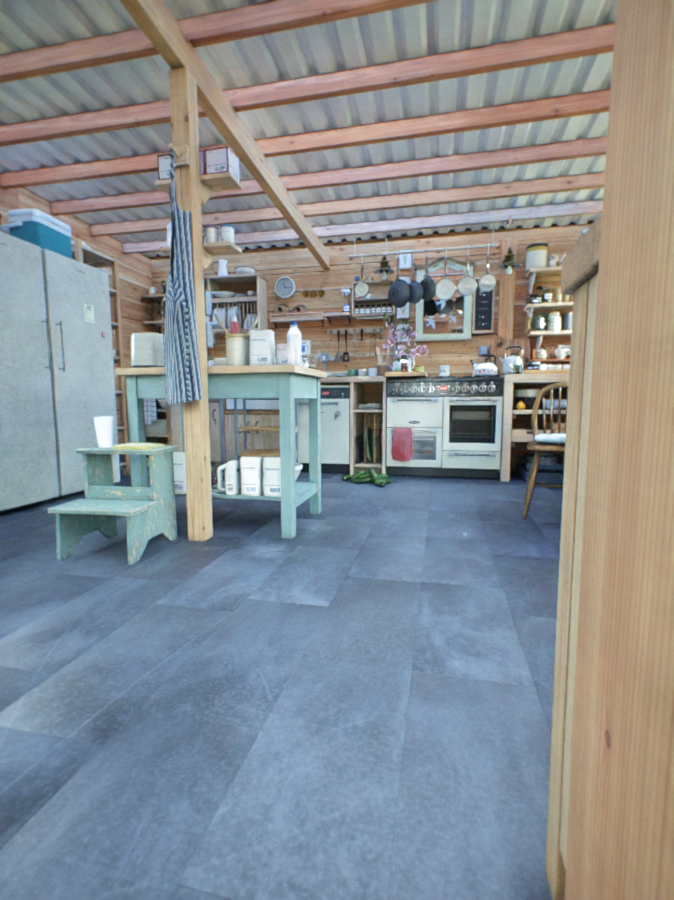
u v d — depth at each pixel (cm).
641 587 19.1
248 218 394.2
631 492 20.3
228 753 92.5
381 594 167.2
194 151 214.1
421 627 142.9
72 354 329.3
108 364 364.7
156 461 216.4
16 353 286.6
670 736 16.6
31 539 235.7
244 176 346.5
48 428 310.7
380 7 192.7
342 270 472.2
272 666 122.3
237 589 172.0
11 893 67.1
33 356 298.3
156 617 150.2
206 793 83.2
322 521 268.0
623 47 22.8
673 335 16.9
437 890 66.9
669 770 16.7
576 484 57.4
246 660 125.2
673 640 16.5
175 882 68.2
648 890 18.2
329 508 300.1
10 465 284.2
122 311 474.6
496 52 222.0
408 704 107.0
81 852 72.8
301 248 479.4
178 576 185.0
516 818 78.2
